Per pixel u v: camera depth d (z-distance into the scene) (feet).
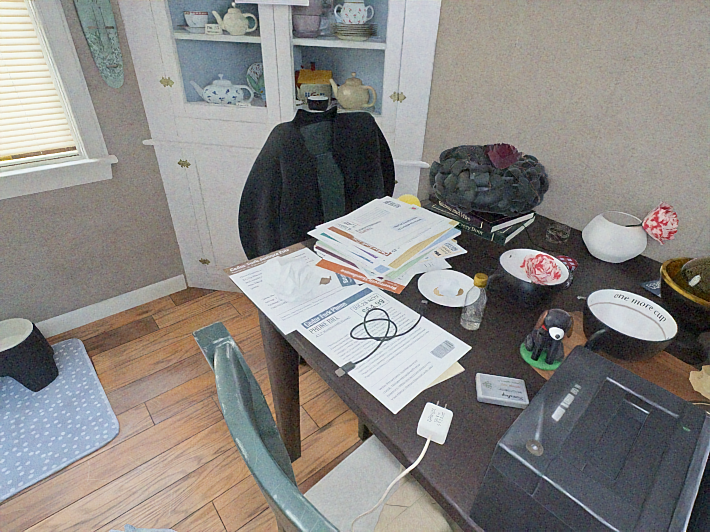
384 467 2.846
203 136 5.503
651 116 3.203
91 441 4.545
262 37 4.723
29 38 4.466
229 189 5.920
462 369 2.322
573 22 3.406
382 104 4.970
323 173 4.488
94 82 4.953
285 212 4.147
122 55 5.010
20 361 4.838
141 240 6.188
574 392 1.546
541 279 2.621
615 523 1.156
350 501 2.645
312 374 5.502
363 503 2.637
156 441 4.602
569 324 2.101
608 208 3.676
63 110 4.989
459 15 4.181
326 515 2.568
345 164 4.602
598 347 2.304
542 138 3.933
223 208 6.114
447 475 1.809
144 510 3.985
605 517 1.169
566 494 1.224
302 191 4.132
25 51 4.477
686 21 2.865
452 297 2.900
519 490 1.365
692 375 2.225
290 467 2.289
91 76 4.908
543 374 2.295
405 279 2.946
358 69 5.554
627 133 3.368
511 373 2.326
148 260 6.401
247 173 5.736
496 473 1.419
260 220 4.241
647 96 3.180
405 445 1.925
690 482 1.279
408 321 2.651
